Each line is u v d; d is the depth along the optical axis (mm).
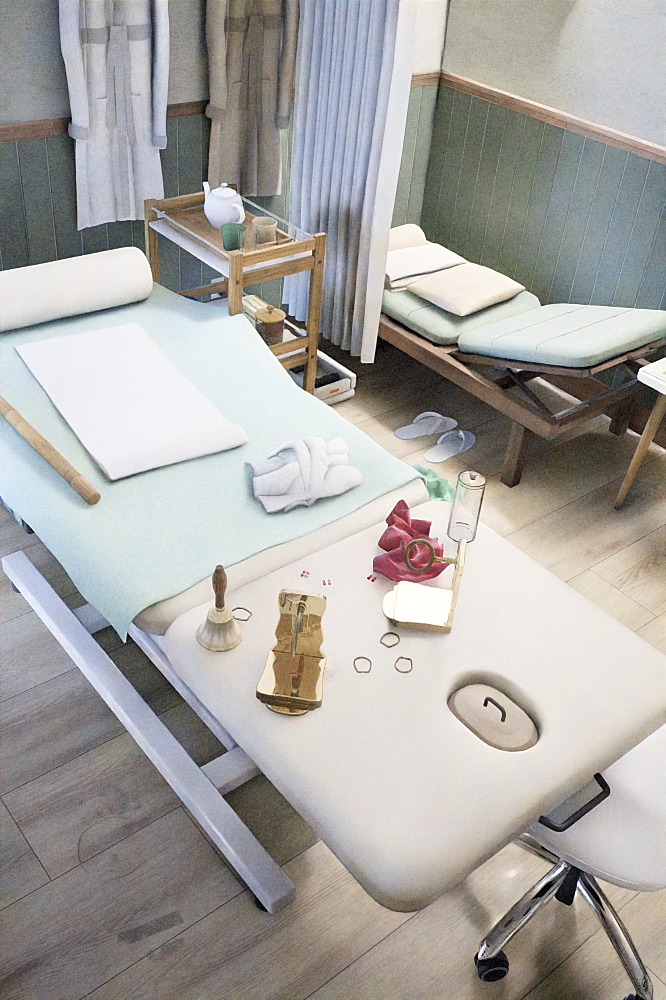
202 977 1836
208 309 2701
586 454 3399
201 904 1953
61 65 2772
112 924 1905
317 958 1883
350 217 3154
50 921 1900
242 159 3289
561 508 3131
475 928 1957
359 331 3346
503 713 1591
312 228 3333
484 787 1481
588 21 3144
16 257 2982
